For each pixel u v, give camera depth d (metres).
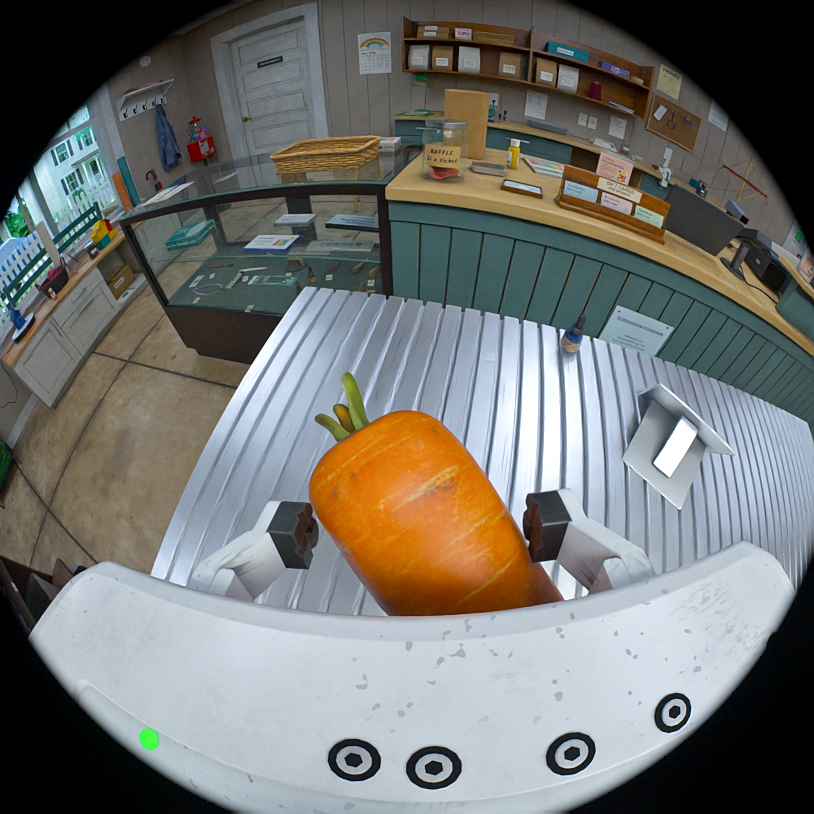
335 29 1.378
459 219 0.701
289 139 2.500
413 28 1.330
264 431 0.462
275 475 0.424
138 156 1.739
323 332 0.573
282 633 0.051
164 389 1.508
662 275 0.615
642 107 1.229
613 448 0.434
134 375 1.580
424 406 0.482
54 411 1.429
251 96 2.046
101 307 1.702
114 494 1.159
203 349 1.517
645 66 0.931
